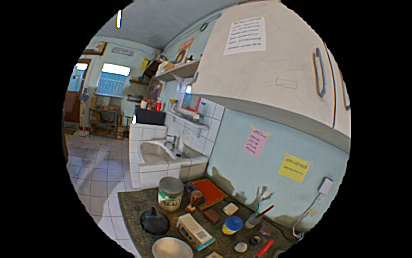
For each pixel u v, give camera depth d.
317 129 0.159
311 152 0.279
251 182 0.480
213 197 0.492
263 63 0.196
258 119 0.494
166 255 0.082
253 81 0.218
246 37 0.223
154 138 1.111
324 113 0.098
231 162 0.585
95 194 0.491
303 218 0.191
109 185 0.797
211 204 0.439
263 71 0.198
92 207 0.298
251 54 0.218
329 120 0.089
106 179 0.846
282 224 0.271
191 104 0.873
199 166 0.653
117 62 1.642
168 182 0.366
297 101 0.145
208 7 0.735
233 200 0.506
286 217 0.275
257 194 0.440
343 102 0.052
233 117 0.603
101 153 1.235
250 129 0.523
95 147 1.241
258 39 0.196
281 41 0.148
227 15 0.278
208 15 0.917
